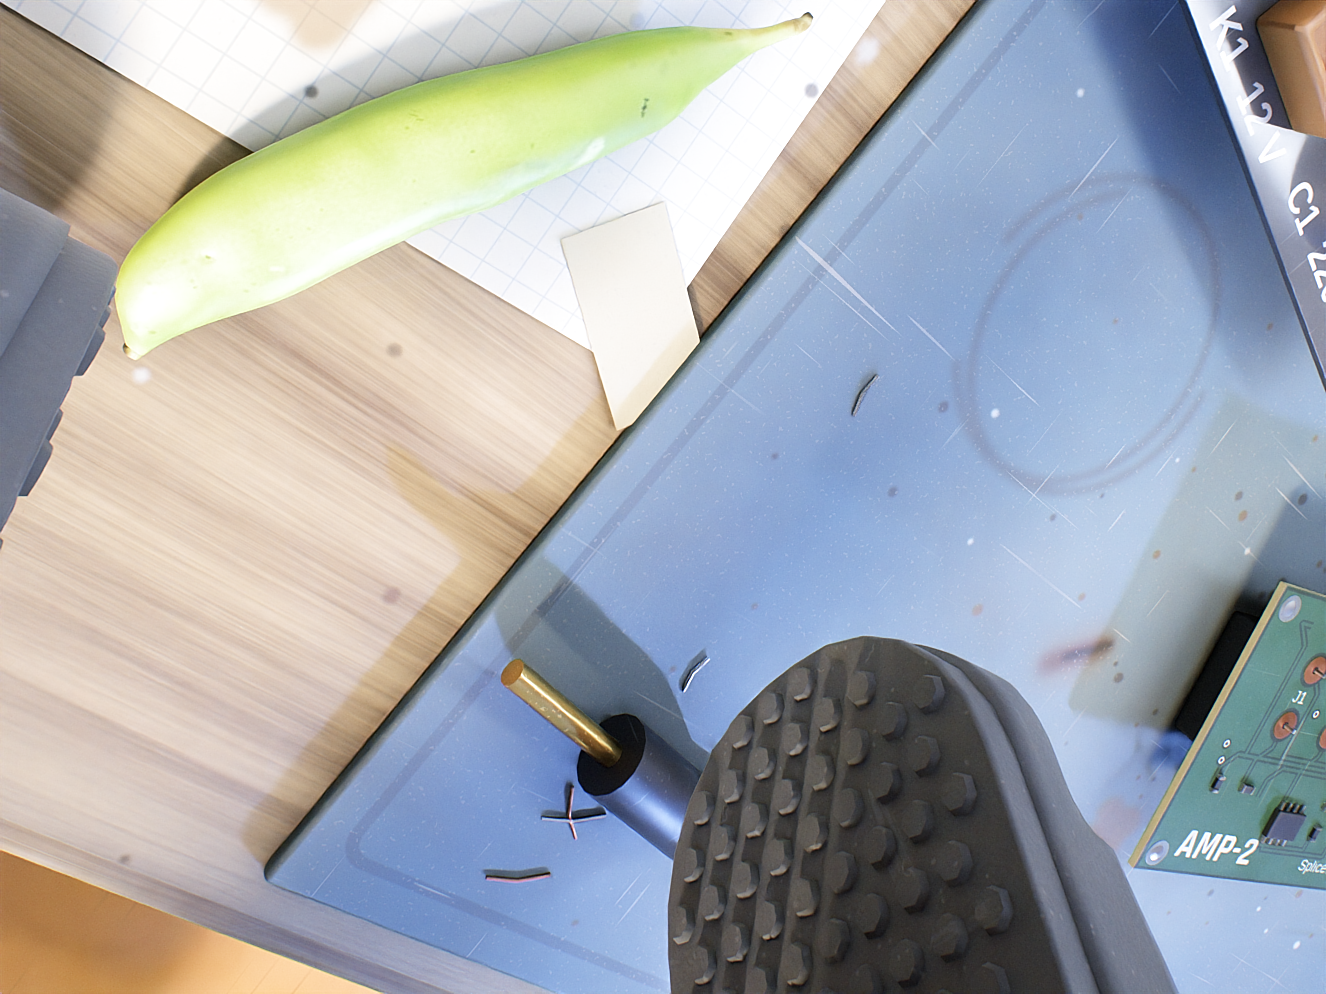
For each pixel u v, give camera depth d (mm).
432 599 165
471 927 178
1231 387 209
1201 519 215
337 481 155
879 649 101
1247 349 208
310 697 162
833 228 170
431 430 158
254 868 165
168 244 129
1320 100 171
